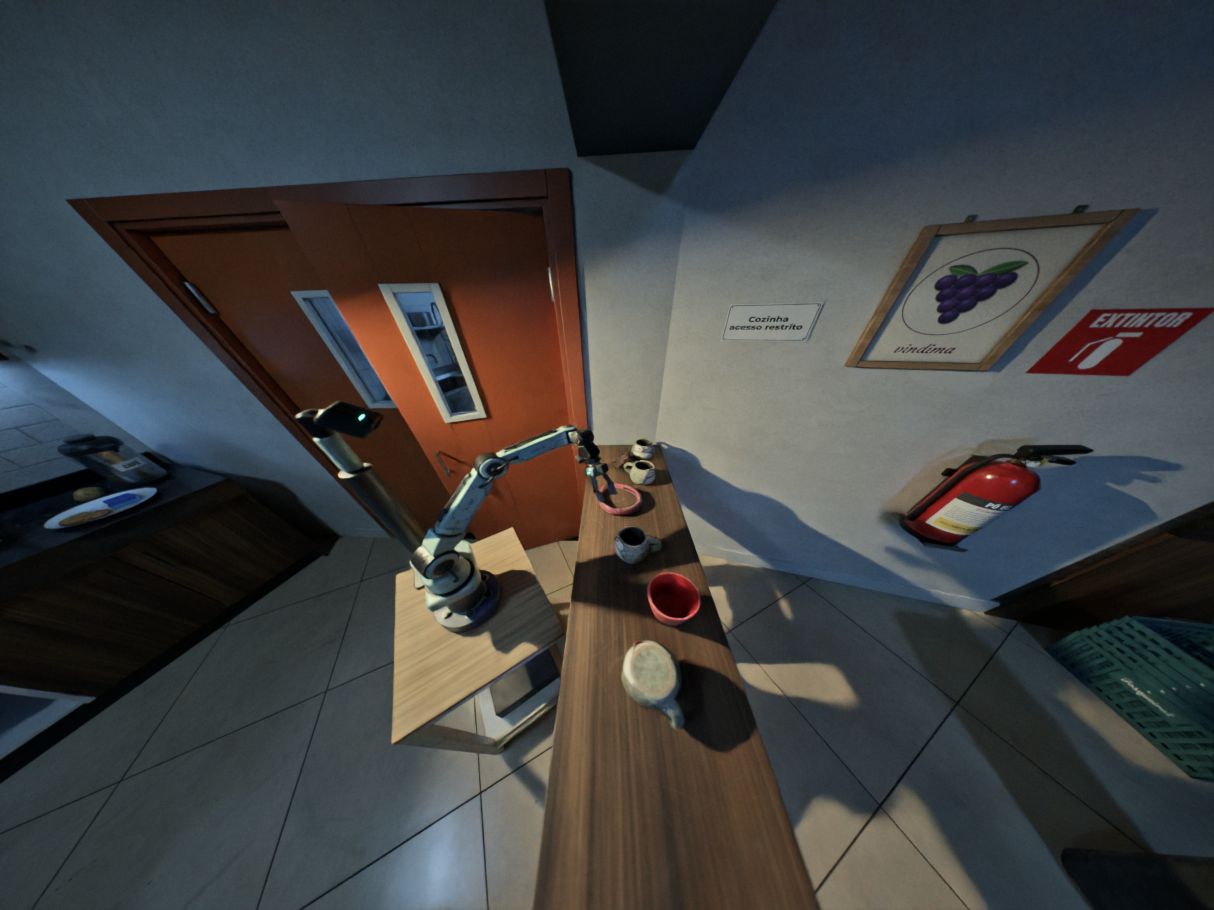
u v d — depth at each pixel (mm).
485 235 787
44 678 992
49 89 657
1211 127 487
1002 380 788
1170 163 518
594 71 434
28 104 674
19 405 1149
